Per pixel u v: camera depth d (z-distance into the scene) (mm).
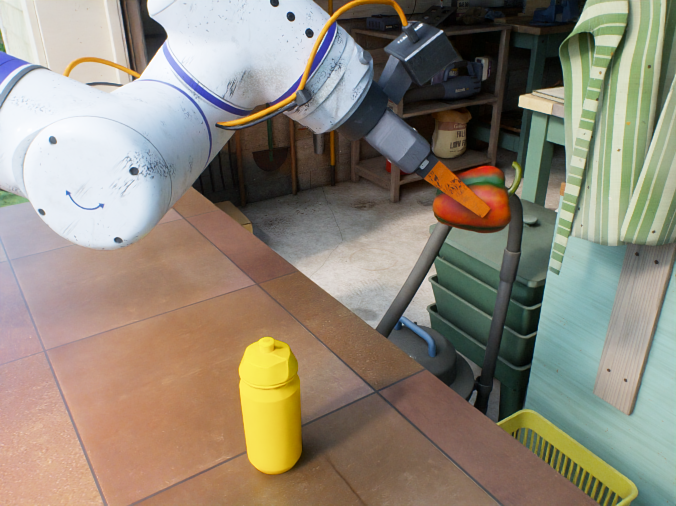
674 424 1221
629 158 1004
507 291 1449
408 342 1550
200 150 512
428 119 3963
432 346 1491
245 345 1031
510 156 4192
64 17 1864
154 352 1015
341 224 3197
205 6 492
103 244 440
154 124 447
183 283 1222
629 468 1345
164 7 496
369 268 2762
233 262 1301
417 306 2470
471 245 1646
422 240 3018
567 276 1353
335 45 543
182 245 1376
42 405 900
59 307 1144
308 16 528
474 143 4144
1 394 923
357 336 1052
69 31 1886
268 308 1135
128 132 415
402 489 757
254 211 3362
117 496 750
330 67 541
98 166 411
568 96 1096
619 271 1237
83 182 418
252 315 1114
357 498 745
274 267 1279
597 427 1392
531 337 1570
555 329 1424
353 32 3365
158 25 2922
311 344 1032
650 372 1237
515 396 1682
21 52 2422
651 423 1266
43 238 1415
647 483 1314
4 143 420
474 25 3440
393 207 3398
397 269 2751
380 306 2472
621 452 1352
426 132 3998
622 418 1326
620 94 990
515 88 4301
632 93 977
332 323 1089
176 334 1062
